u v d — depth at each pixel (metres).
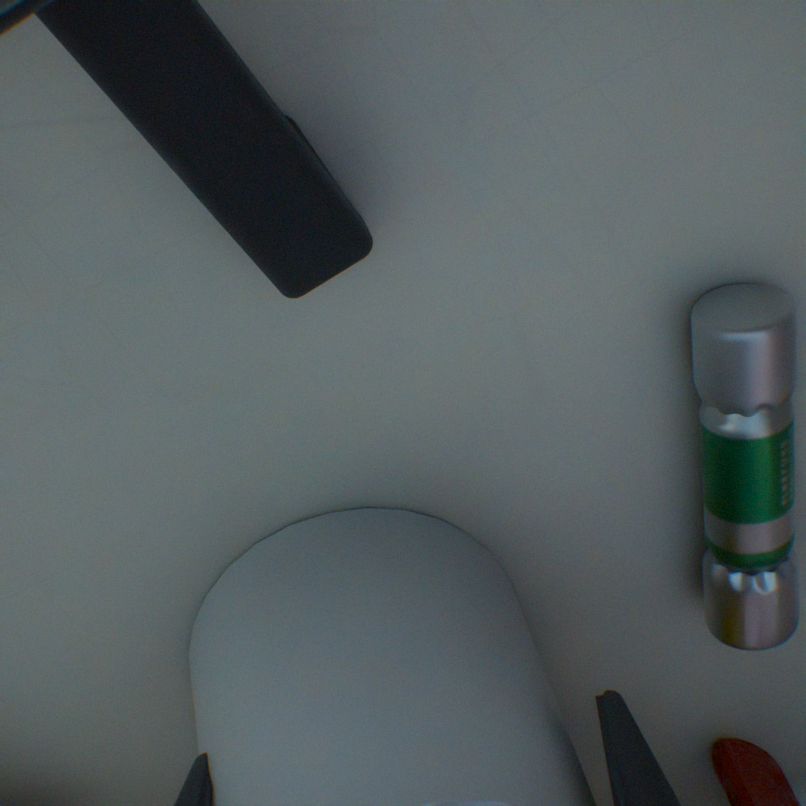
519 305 0.214
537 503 0.231
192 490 0.220
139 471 0.217
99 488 0.217
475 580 0.219
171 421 0.214
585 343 0.218
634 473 0.231
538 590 0.239
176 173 0.180
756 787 0.251
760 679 0.255
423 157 0.201
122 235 0.200
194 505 0.221
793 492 0.225
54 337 0.205
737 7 0.198
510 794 0.181
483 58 0.196
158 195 0.198
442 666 0.198
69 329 0.205
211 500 0.221
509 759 0.187
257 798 0.190
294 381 0.214
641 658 0.249
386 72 0.194
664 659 0.250
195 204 0.199
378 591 0.210
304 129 0.196
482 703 0.194
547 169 0.204
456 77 0.196
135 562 0.224
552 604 0.240
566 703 0.251
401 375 0.216
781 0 0.198
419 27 0.192
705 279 0.216
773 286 0.219
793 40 0.201
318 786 0.184
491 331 0.215
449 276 0.210
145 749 0.242
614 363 0.221
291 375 0.213
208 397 0.213
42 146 0.192
